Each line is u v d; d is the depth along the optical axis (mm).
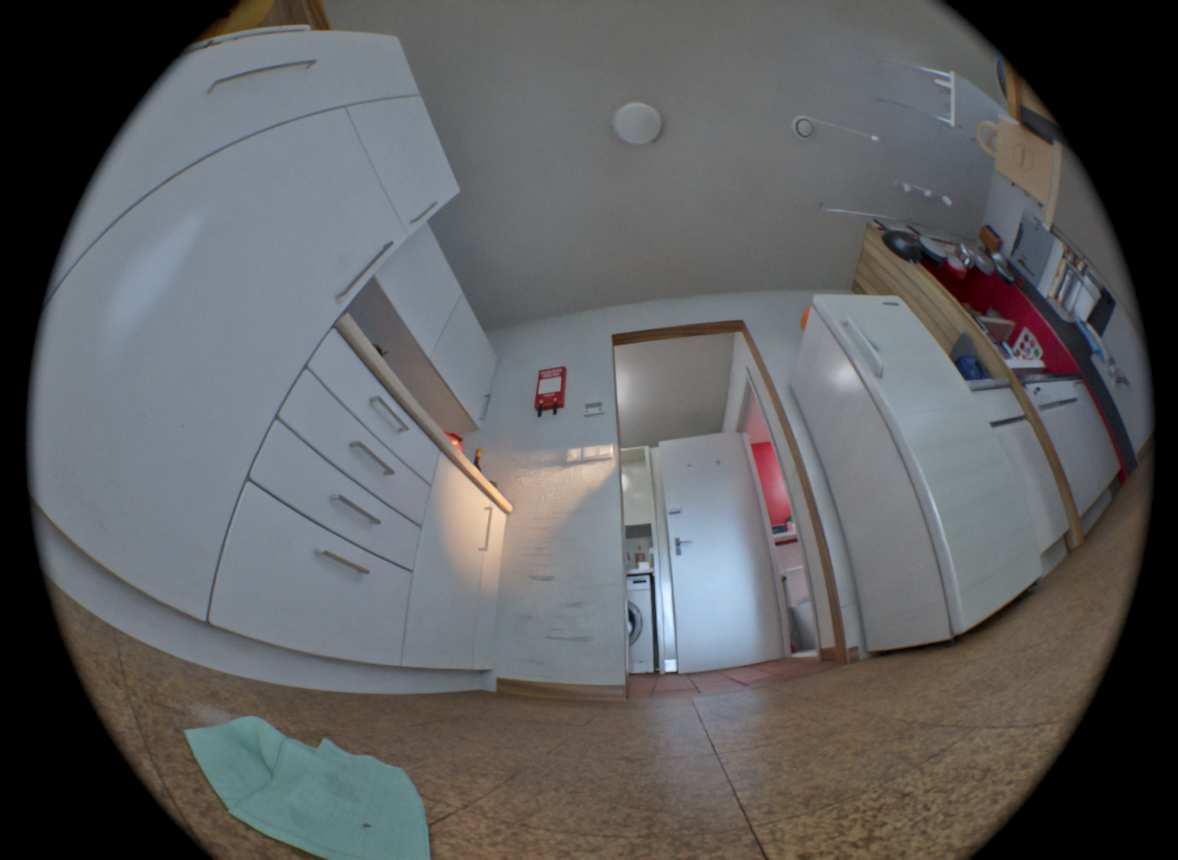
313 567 568
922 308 1340
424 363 1563
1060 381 573
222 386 386
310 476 609
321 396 660
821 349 1265
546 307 2470
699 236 1954
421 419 1037
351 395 765
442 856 109
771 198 1649
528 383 2164
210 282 321
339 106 504
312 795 110
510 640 1300
